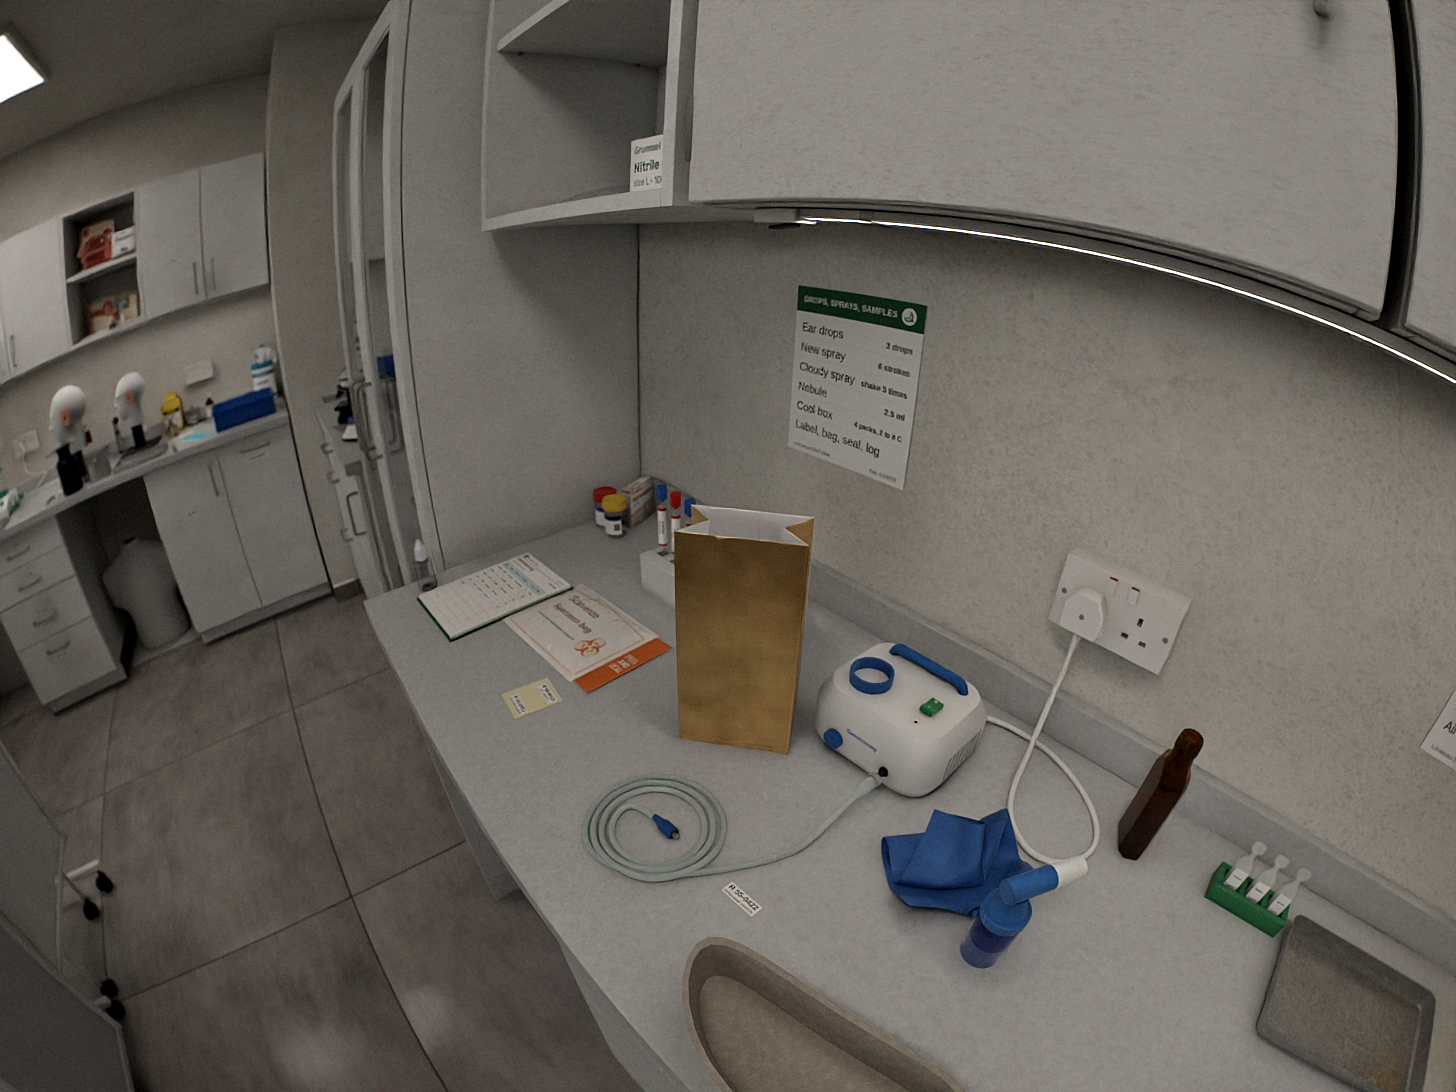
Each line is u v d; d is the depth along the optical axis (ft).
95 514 5.791
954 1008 1.434
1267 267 0.657
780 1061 1.304
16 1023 0.970
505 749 2.201
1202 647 1.851
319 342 6.422
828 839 1.960
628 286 3.440
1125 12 0.603
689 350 3.355
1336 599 1.426
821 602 3.163
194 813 4.485
